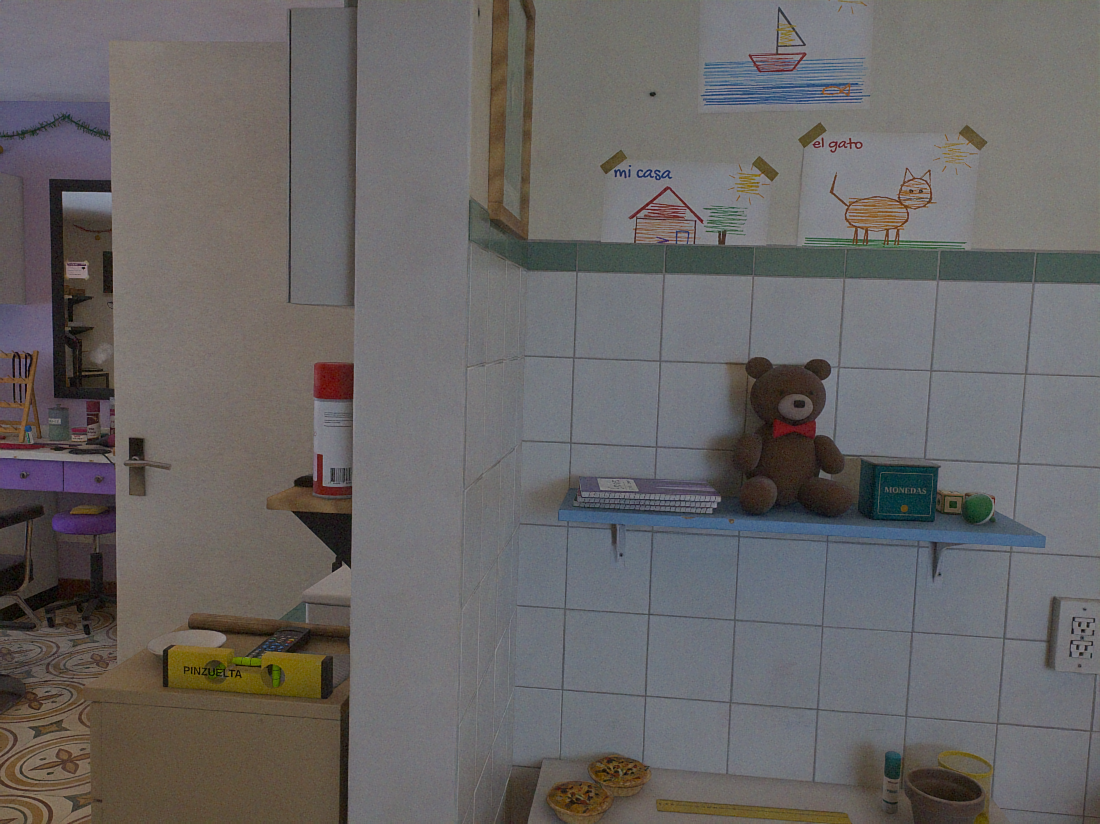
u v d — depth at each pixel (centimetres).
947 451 153.8
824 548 157.5
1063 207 148.7
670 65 153.3
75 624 413.7
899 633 157.4
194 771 122.5
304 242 114.4
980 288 150.8
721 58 152.2
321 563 230.4
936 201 150.5
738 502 152.9
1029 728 156.5
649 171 155.1
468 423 111.7
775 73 151.5
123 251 228.6
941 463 154.0
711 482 158.6
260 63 220.5
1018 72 147.6
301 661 121.1
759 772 162.4
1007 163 149.0
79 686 345.1
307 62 112.3
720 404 157.2
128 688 122.9
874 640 158.0
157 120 224.6
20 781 274.6
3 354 426.5
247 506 231.2
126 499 234.6
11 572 328.4
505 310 136.3
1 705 323.0
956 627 156.3
